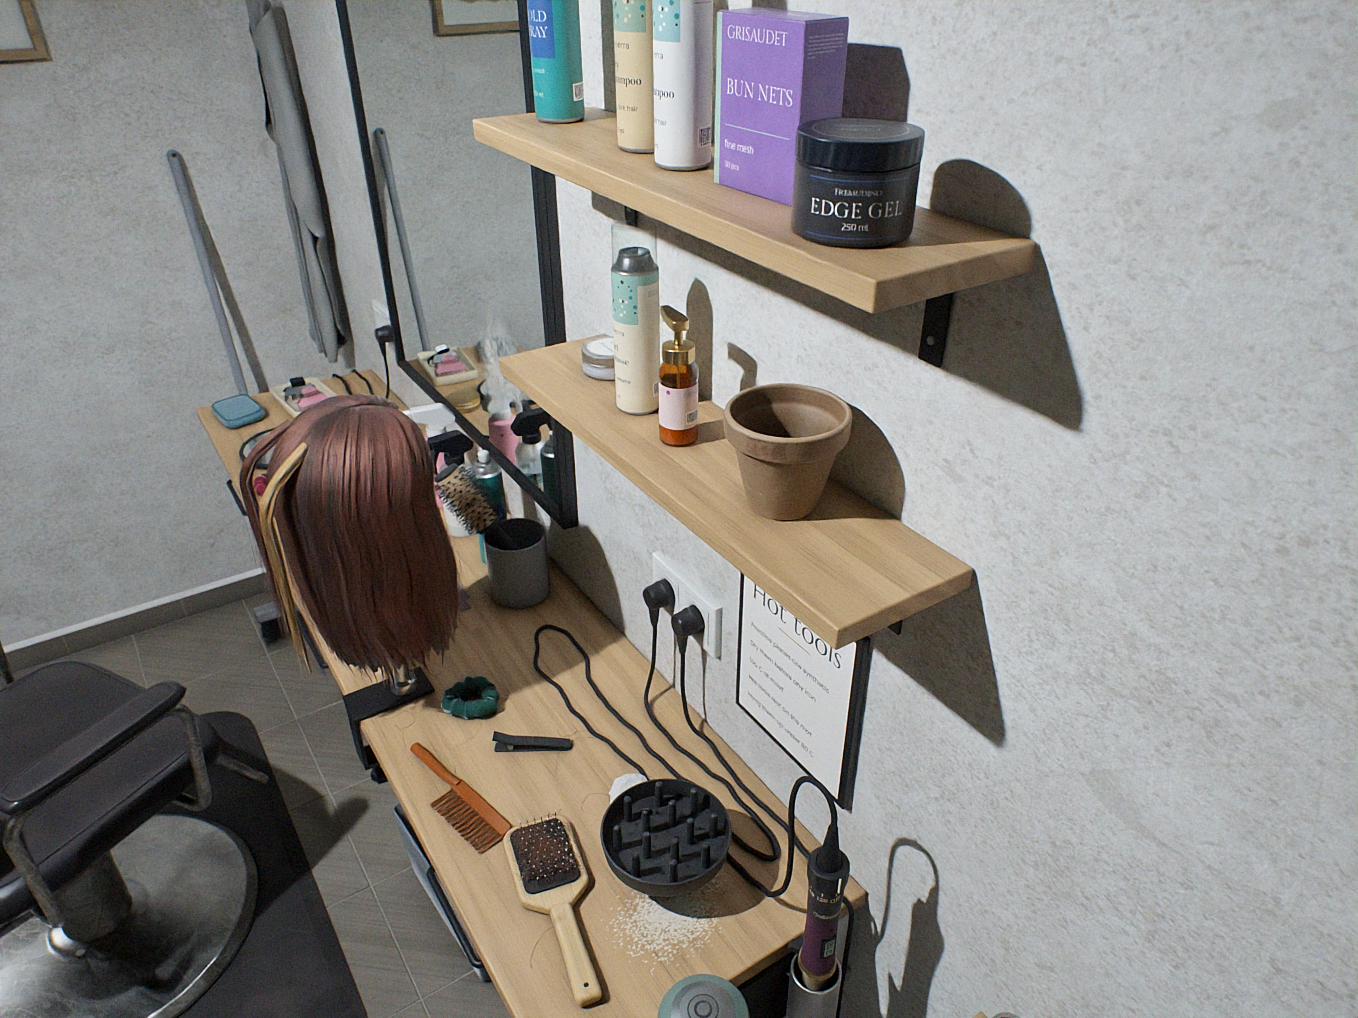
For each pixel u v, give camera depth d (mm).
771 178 764
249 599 2922
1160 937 777
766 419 913
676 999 910
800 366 952
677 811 1163
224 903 1998
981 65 679
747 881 1146
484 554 1677
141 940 1914
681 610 1311
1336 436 554
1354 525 560
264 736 2443
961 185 723
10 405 2368
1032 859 878
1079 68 619
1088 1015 877
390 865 2115
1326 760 616
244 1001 1848
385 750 1323
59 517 2543
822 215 659
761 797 1253
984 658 853
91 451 2515
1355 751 599
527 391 1160
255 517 1233
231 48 2292
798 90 712
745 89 755
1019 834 883
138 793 1679
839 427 832
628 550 1428
